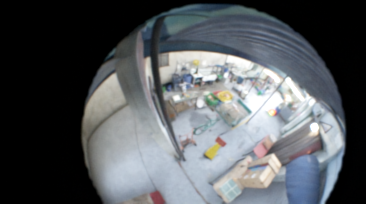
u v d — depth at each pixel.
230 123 2.966
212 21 0.118
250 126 4.018
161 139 0.988
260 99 5.945
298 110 4.159
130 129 2.423
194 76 3.784
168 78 3.478
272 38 0.120
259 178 1.216
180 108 3.233
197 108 3.743
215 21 0.115
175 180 2.155
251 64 5.689
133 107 0.421
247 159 2.229
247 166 2.113
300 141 1.437
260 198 1.321
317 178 0.346
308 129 1.396
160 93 0.424
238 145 3.300
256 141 3.644
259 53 0.513
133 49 0.125
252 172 1.633
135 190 1.523
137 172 1.858
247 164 2.152
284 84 8.287
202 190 2.201
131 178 1.666
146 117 0.580
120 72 0.173
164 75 3.186
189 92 3.021
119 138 2.076
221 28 0.182
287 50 0.140
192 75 3.862
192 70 3.758
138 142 2.331
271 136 2.692
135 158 2.044
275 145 2.832
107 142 1.710
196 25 0.164
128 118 2.587
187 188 2.128
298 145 1.474
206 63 3.930
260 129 4.120
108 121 2.074
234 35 0.261
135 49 0.136
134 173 1.797
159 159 2.320
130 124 2.510
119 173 1.512
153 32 0.093
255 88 6.918
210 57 3.658
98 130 1.536
